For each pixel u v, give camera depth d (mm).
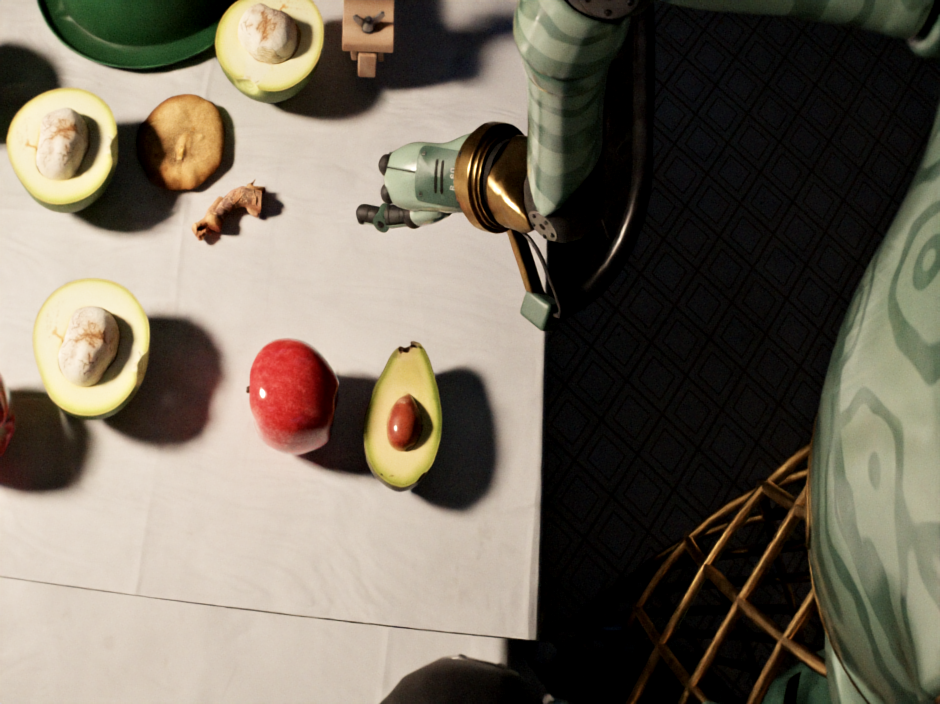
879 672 495
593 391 1812
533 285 787
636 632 1413
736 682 1674
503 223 754
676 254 1923
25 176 940
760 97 2068
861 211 2008
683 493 1771
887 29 515
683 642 1686
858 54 2140
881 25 514
